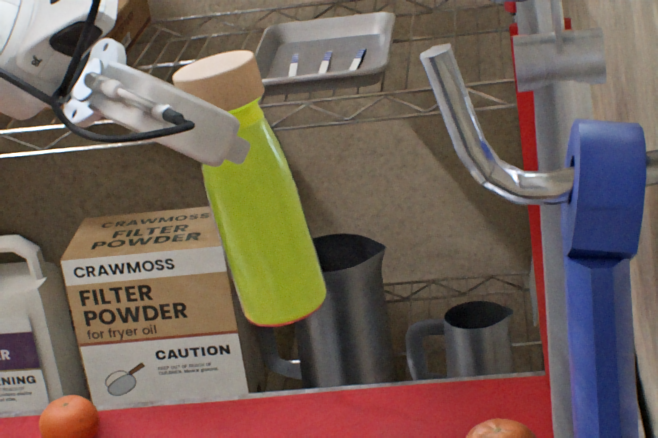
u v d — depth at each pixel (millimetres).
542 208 392
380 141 2142
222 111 919
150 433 1288
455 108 243
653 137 862
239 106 1007
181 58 2116
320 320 1778
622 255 242
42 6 900
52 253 2260
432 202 2174
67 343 1839
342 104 2124
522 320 2239
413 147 2142
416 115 1600
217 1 2078
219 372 1785
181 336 1769
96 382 1804
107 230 1809
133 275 1741
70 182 2209
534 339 2251
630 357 252
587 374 253
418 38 1789
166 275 1738
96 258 1736
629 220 238
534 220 532
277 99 2129
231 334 1763
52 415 1271
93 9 865
